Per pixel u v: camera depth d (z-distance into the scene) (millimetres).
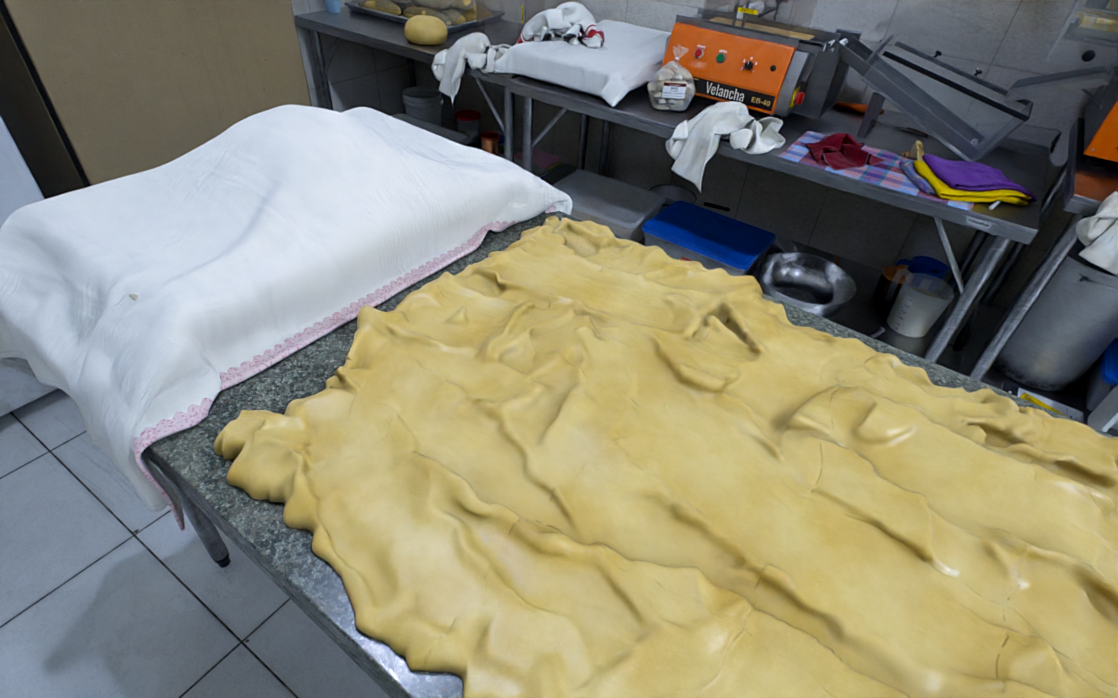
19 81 1558
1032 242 2063
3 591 1401
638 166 2791
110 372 738
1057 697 509
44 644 1318
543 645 534
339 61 2923
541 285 958
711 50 1911
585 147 2820
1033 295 1546
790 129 1880
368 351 820
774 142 1754
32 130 1693
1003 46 1849
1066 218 1975
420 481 654
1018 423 763
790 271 2217
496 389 772
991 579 613
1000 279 2096
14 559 1462
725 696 513
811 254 2411
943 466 705
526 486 666
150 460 757
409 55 2359
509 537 616
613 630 546
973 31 1872
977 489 685
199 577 1454
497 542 614
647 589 575
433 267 1013
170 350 709
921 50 1970
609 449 698
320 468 672
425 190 977
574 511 639
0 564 1450
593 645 539
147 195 924
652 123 1874
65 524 1540
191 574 1458
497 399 757
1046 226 2017
